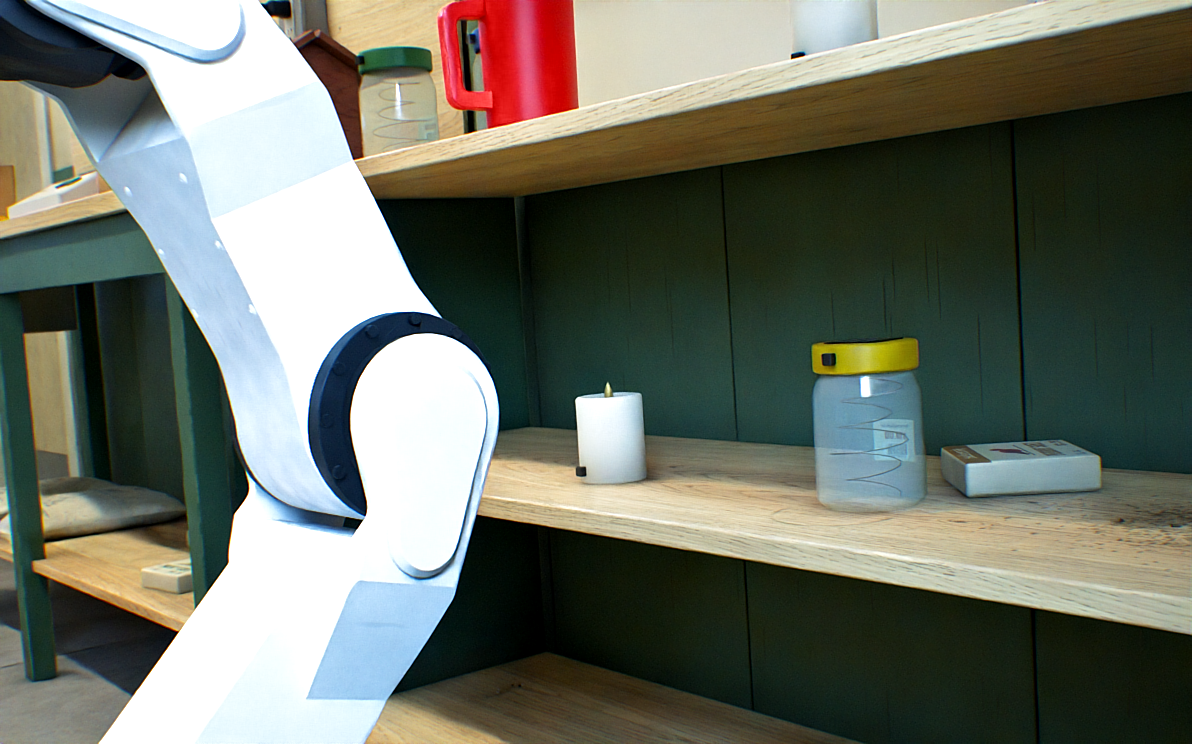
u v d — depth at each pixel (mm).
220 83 797
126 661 2545
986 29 837
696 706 1677
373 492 857
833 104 1070
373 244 896
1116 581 820
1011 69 935
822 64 942
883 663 1505
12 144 4185
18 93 4088
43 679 2454
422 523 869
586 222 1839
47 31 753
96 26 750
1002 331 1342
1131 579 822
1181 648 1228
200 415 1750
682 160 1496
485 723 1666
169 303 1759
